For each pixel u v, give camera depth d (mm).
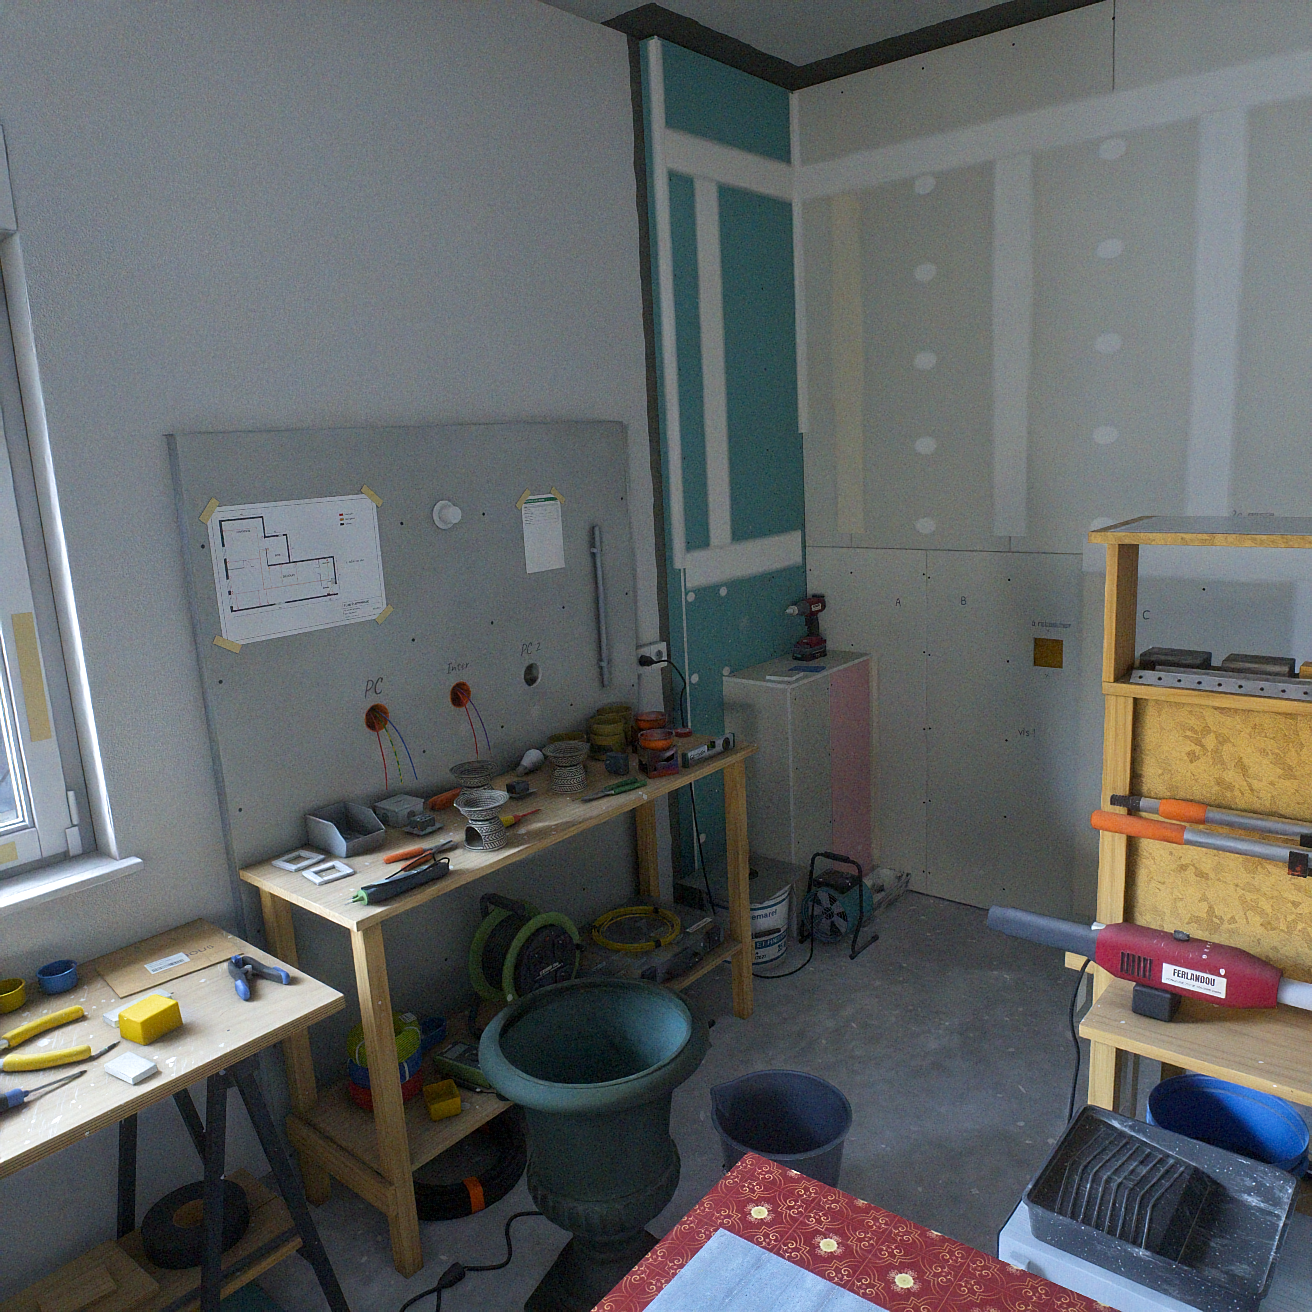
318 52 2297
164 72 2045
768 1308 1074
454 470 2620
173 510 2147
